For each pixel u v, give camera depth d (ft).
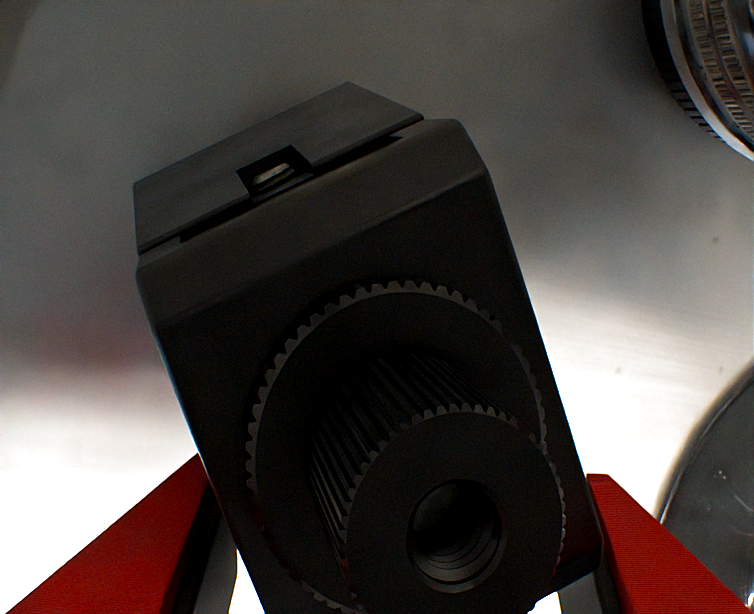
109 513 0.504
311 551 0.288
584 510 0.317
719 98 0.466
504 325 0.304
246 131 0.443
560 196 0.527
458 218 0.298
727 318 0.554
